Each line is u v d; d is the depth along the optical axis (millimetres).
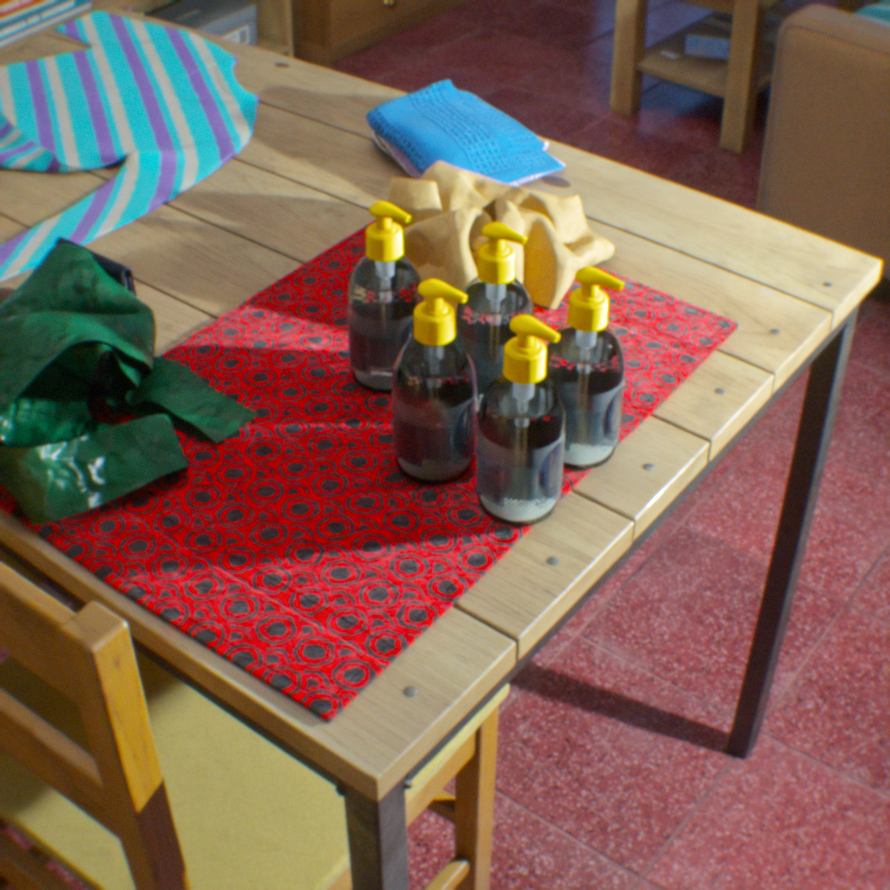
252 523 1002
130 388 1100
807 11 2332
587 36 3761
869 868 1619
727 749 1779
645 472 1055
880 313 2630
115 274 1168
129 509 1013
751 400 1131
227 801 1179
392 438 1081
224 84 1639
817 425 1418
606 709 1844
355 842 915
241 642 908
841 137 2358
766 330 1212
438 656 905
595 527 1005
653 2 4004
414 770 891
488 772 1354
